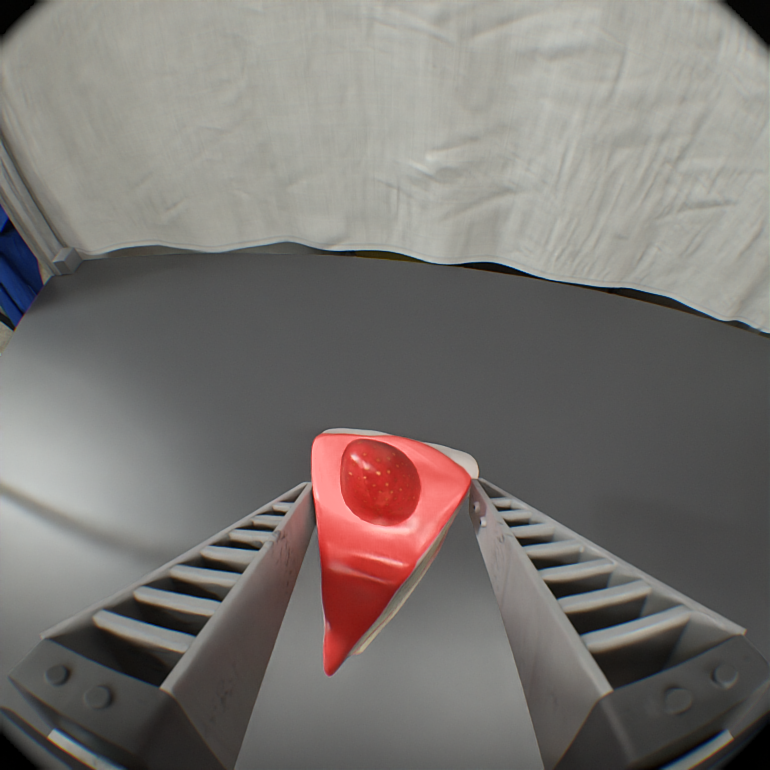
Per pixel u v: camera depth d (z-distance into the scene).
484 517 0.101
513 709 0.213
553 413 0.351
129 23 0.195
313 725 0.211
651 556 0.270
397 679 0.234
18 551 0.264
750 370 0.375
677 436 0.331
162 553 0.283
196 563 0.073
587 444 0.333
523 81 0.257
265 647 0.066
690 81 0.189
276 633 0.074
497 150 0.329
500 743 0.197
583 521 0.294
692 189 0.293
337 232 0.453
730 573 0.245
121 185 0.406
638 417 0.345
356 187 0.395
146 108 0.293
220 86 0.291
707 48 0.146
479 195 0.378
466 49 0.235
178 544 0.288
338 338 0.402
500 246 0.440
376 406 0.359
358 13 0.220
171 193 0.405
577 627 0.052
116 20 0.185
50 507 0.296
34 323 0.443
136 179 0.388
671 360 0.384
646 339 0.400
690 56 0.165
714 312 0.419
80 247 0.515
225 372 0.382
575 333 0.404
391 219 0.430
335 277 0.451
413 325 0.410
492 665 0.236
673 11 0.130
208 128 0.333
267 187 0.414
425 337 0.401
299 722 0.212
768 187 0.229
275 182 0.406
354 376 0.377
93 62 0.224
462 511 0.306
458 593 0.270
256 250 0.767
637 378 0.371
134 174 0.380
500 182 0.362
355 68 0.271
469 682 0.230
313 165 0.369
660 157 0.274
